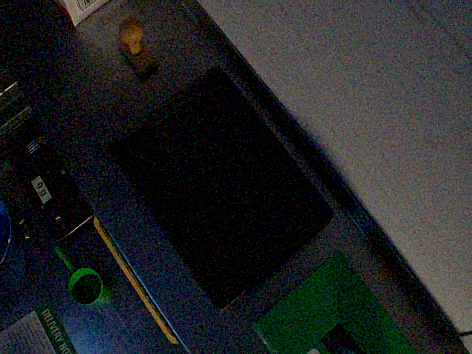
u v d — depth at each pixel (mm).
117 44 719
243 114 701
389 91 441
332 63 499
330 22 459
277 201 667
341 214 667
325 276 573
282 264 646
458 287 523
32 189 1167
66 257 1112
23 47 728
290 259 648
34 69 717
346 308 563
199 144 687
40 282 1135
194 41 737
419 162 462
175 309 625
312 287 569
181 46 734
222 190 669
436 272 550
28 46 728
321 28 478
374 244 653
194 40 737
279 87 643
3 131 1179
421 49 371
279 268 644
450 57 348
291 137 694
